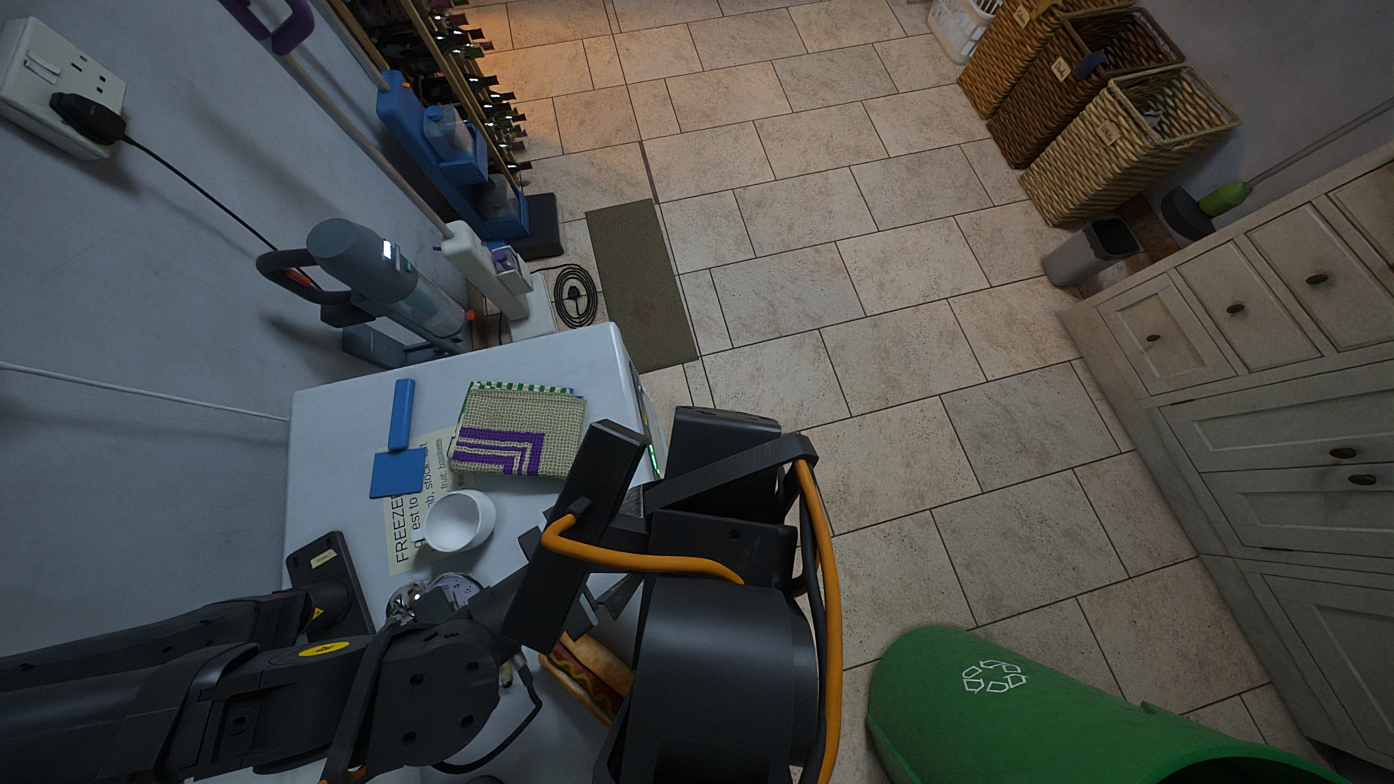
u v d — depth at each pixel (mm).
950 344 1620
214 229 672
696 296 1668
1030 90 1739
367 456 618
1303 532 1129
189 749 218
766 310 1654
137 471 505
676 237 1756
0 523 397
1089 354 1583
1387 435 956
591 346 680
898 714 1066
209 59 735
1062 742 701
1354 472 1017
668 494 180
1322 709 1179
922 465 1469
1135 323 1410
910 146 1939
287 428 711
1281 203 1028
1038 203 1822
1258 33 1343
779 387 1552
